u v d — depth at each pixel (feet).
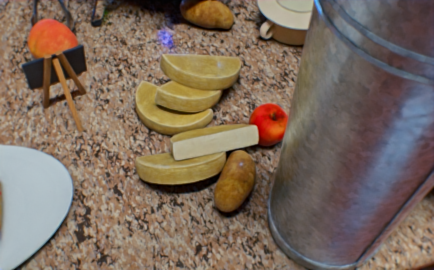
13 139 2.480
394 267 2.135
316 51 1.288
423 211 2.291
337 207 1.614
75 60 2.412
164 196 2.300
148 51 2.910
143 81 2.640
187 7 2.957
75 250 2.121
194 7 2.939
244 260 2.115
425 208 2.301
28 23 3.035
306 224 1.818
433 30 0.965
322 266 2.004
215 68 2.518
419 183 1.443
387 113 1.191
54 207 2.193
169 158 2.273
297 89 1.511
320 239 1.836
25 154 2.361
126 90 2.711
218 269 2.087
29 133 2.507
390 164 1.345
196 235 2.181
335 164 1.455
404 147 1.271
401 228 2.232
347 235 1.747
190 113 2.499
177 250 2.135
